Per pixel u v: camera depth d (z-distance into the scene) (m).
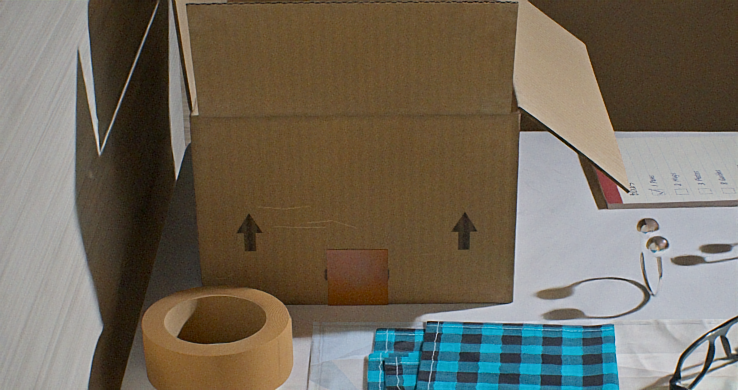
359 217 1.347
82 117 1.232
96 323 1.285
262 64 1.257
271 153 1.318
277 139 1.311
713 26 2.713
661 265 1.362
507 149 1.317
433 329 1.350
